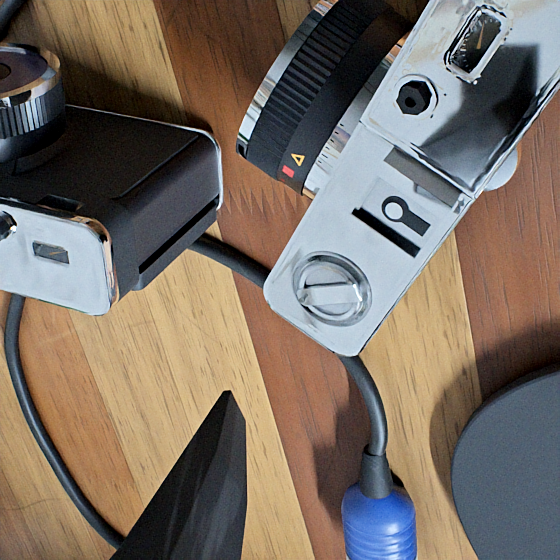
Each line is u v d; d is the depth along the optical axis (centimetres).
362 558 34.3
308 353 33.4
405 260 21.1
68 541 46.8
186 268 33.9
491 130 18.9
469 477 31.6
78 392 40.3
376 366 32.3
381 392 32.8
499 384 30.4
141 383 38.2
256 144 22.2
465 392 31.2
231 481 16.9
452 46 18.3
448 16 18.1
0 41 32.3
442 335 30.4
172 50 29.4
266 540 39.8
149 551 14.8
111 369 38.6
